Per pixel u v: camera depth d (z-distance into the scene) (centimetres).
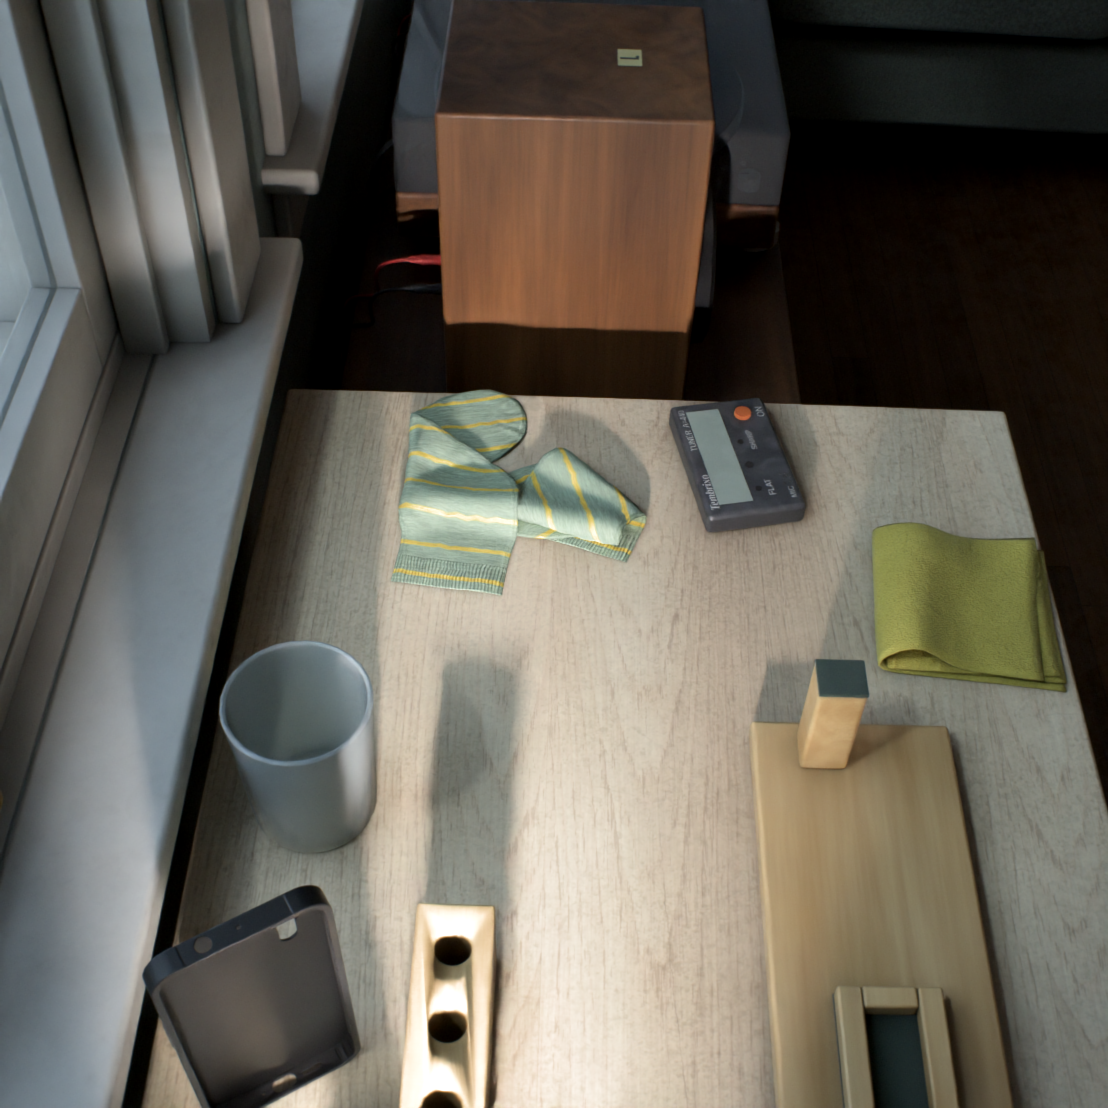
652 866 82.6
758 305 135.0
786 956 77.1
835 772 84.9
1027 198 254.7
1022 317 232.5
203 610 86.2
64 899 73.5
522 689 90.6
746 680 91.5
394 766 86.6
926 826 82.6
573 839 83.6
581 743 88.0
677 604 95.4
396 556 97.6
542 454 104.3
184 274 97.5
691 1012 76.8
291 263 108.5
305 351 140.1
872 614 95.2
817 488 102.7
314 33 131.1
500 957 78.7
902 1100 71.7
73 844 75.6
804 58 234.8
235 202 99.7
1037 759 87.9
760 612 95.1
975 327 230.5
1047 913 81.0
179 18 85.7
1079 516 203.5
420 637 93.1
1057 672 91.7
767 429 104.0
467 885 81.5
